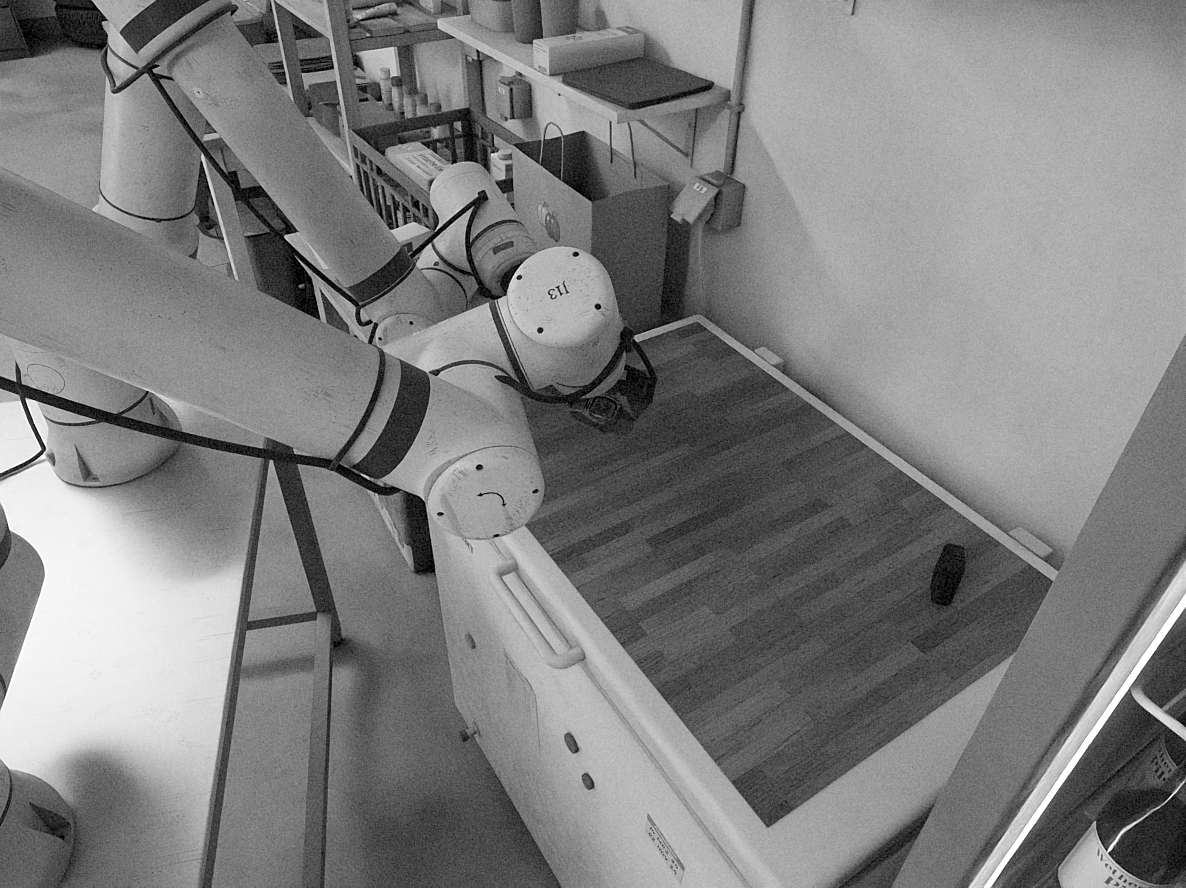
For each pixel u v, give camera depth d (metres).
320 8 2.217
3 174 0.521
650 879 1.115
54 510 1.302
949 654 1.015
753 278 1.608
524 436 0.722
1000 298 1.176
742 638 1.028
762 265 1.574
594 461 1.278
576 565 1.114
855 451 1.308
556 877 1.584
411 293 1.164
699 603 1.069
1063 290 1.095
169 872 0.889
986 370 1.234
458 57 2.368
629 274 1.644
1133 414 1.070
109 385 1.280
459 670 1.712
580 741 1.176
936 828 0.679
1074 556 0.488
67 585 1.187
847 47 1.254
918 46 1.155
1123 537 0.458
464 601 1.482
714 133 1.566
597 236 1.542
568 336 0.766
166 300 0.556
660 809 0.997
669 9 1.559
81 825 0.926
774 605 1.068
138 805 0.944
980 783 0.618
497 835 1.696
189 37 0.967
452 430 0.677
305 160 1.059
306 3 2.256
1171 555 0.440
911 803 0.872
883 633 1.037
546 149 1.741
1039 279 1.118
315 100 2.466
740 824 0.851
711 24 1.479
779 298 1.564
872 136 1.269
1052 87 1.022
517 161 1.702
